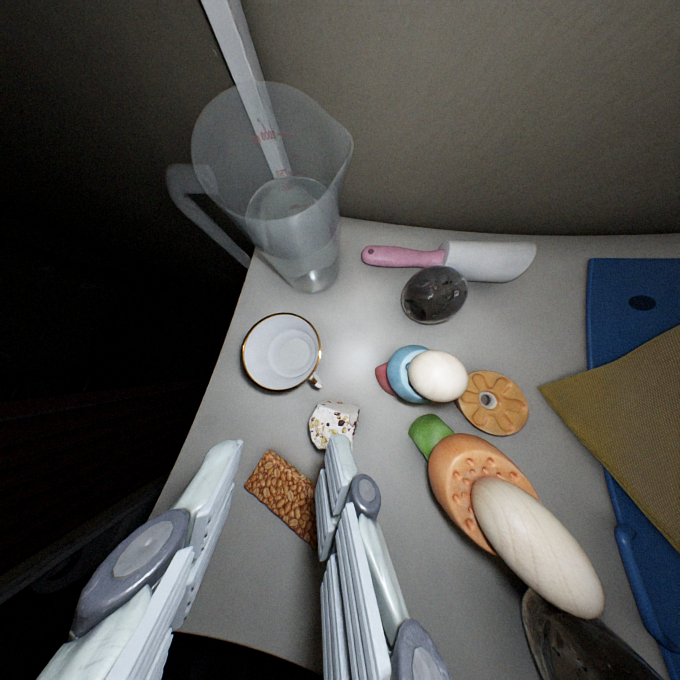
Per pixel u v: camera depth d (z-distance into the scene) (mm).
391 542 214
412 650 51
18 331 1026
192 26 181
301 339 250
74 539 627
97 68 229
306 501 210
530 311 258
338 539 73
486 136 192
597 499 219
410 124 191
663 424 223
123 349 1207
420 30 154
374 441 232
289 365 244
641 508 212
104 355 1203
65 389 1171
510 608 205
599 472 223
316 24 160
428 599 206
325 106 192
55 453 521
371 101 183
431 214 271
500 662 201
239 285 765
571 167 211
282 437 237
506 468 150
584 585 107
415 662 50
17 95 288
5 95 294
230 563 217
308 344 246
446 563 210
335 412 190
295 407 243
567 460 225
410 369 149
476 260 224
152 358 1190
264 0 160
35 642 985
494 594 207
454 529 215
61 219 575
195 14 176
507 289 265
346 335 260
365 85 176
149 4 181
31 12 215
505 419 216
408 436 232
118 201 421
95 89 246
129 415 626
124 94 239
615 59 162
